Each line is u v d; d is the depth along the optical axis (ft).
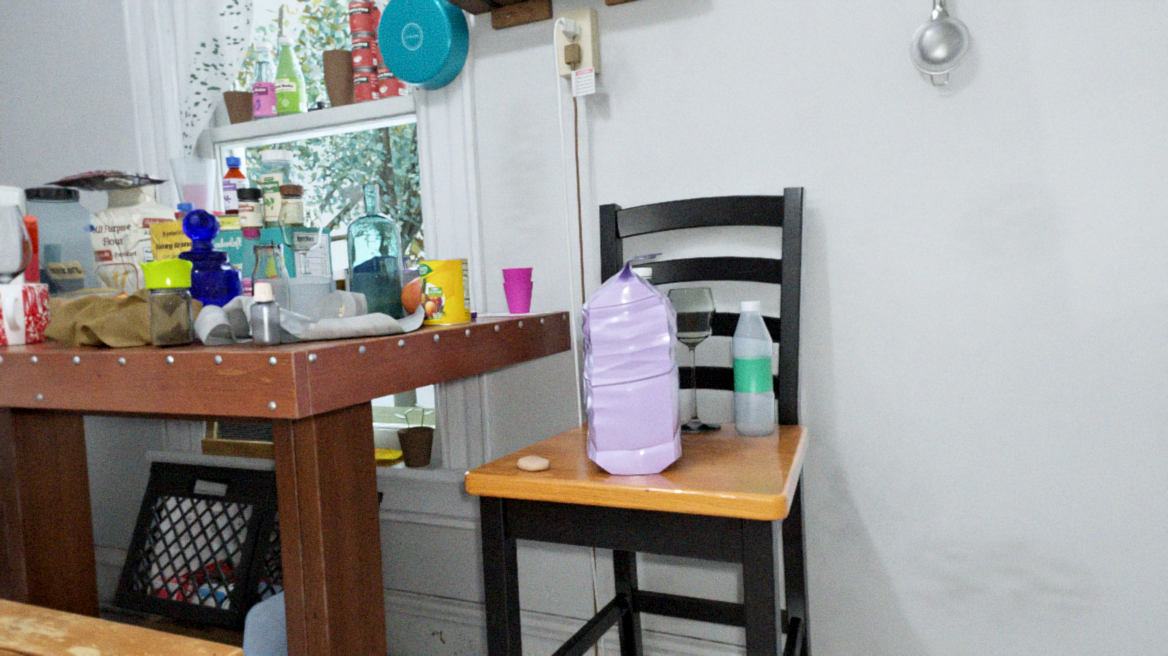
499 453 5.408
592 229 4.969
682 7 4.608
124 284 5.420
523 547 5.386
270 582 4.852
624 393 3.243
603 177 4.908
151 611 4.929
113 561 7.176
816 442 4.482
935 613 4.290
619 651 5.060
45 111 7.170
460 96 5.233
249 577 4.702
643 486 3.099
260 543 4.777
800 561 4.207
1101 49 3.775
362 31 5.847
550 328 4.623
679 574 4.909
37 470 5.252
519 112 5.124
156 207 5.473
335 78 5.954
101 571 7.274
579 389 4.726
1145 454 3.831
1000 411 4.074
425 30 5.046
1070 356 3.925
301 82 6.268
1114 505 3.901
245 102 6.420
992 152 3.994
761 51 4.436
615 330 3.230
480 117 5.252
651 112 4.740
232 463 6.287
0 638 3.046
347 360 3.054
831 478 4.463
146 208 5.400
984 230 4.037
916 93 4.119
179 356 3.053
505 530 3.450
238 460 6.266
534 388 5.246
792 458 3.421
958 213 4.080
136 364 3.162
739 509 2.930
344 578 4.204
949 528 4.223
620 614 4.572
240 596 4.675
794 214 4.186
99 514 7.328
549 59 5.000
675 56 4.649
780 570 4.633
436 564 5.718
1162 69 3.685
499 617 3.478
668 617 4.965
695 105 4.621
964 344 4.118
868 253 4.280
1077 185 3.855
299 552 4.130
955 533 4.213
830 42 4.277
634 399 3.239
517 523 3.435
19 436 5.156
